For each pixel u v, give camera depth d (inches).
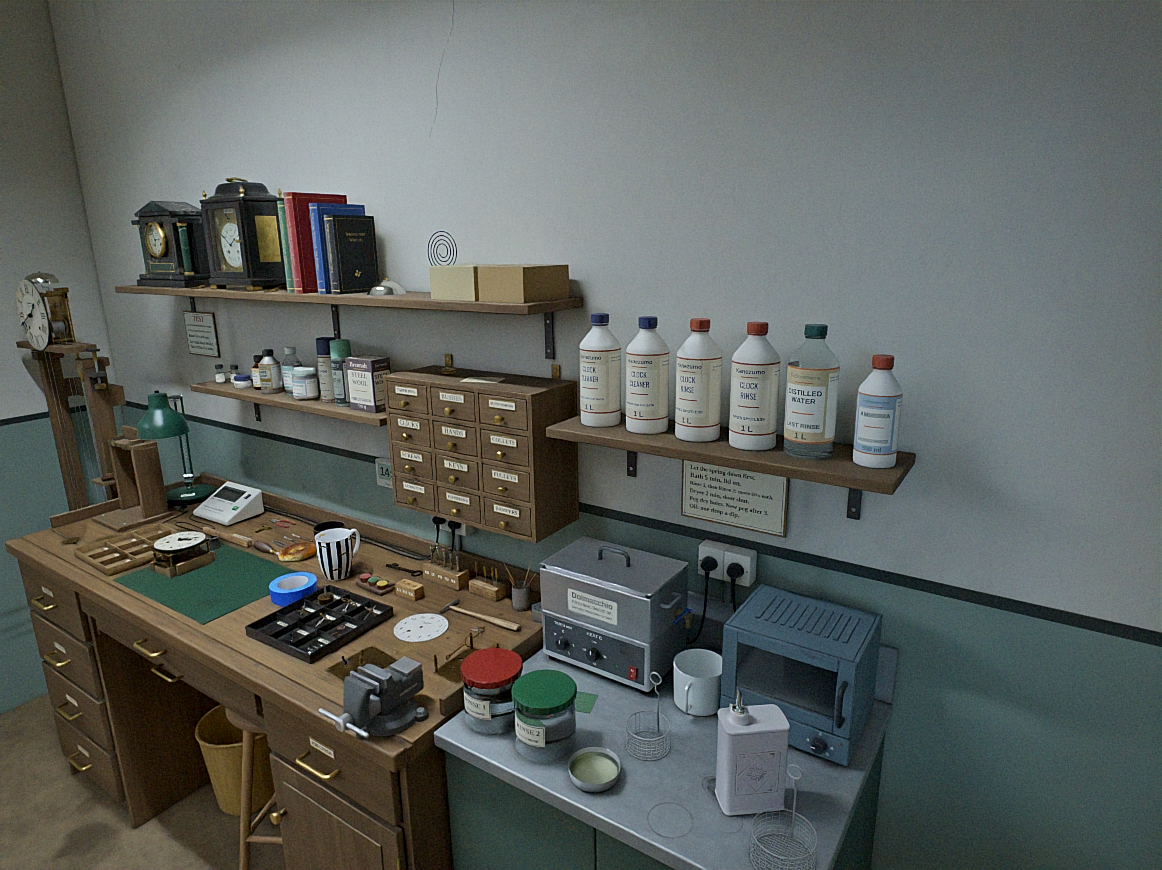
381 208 76.40
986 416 48.48
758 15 51.03
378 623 68.79
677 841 43.55
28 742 106.08
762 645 50.59
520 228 66.77
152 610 72.74
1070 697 49.33
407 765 53.04
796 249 53.11
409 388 69.58
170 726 92.00
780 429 56.85
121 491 97.80
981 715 52.94
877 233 49.79
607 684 59.07
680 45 54.63
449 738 52.92
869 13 47.16
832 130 49.96
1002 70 43.86
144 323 110.69
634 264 60.92
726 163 54.63
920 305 49.26
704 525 62.67
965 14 44.29
